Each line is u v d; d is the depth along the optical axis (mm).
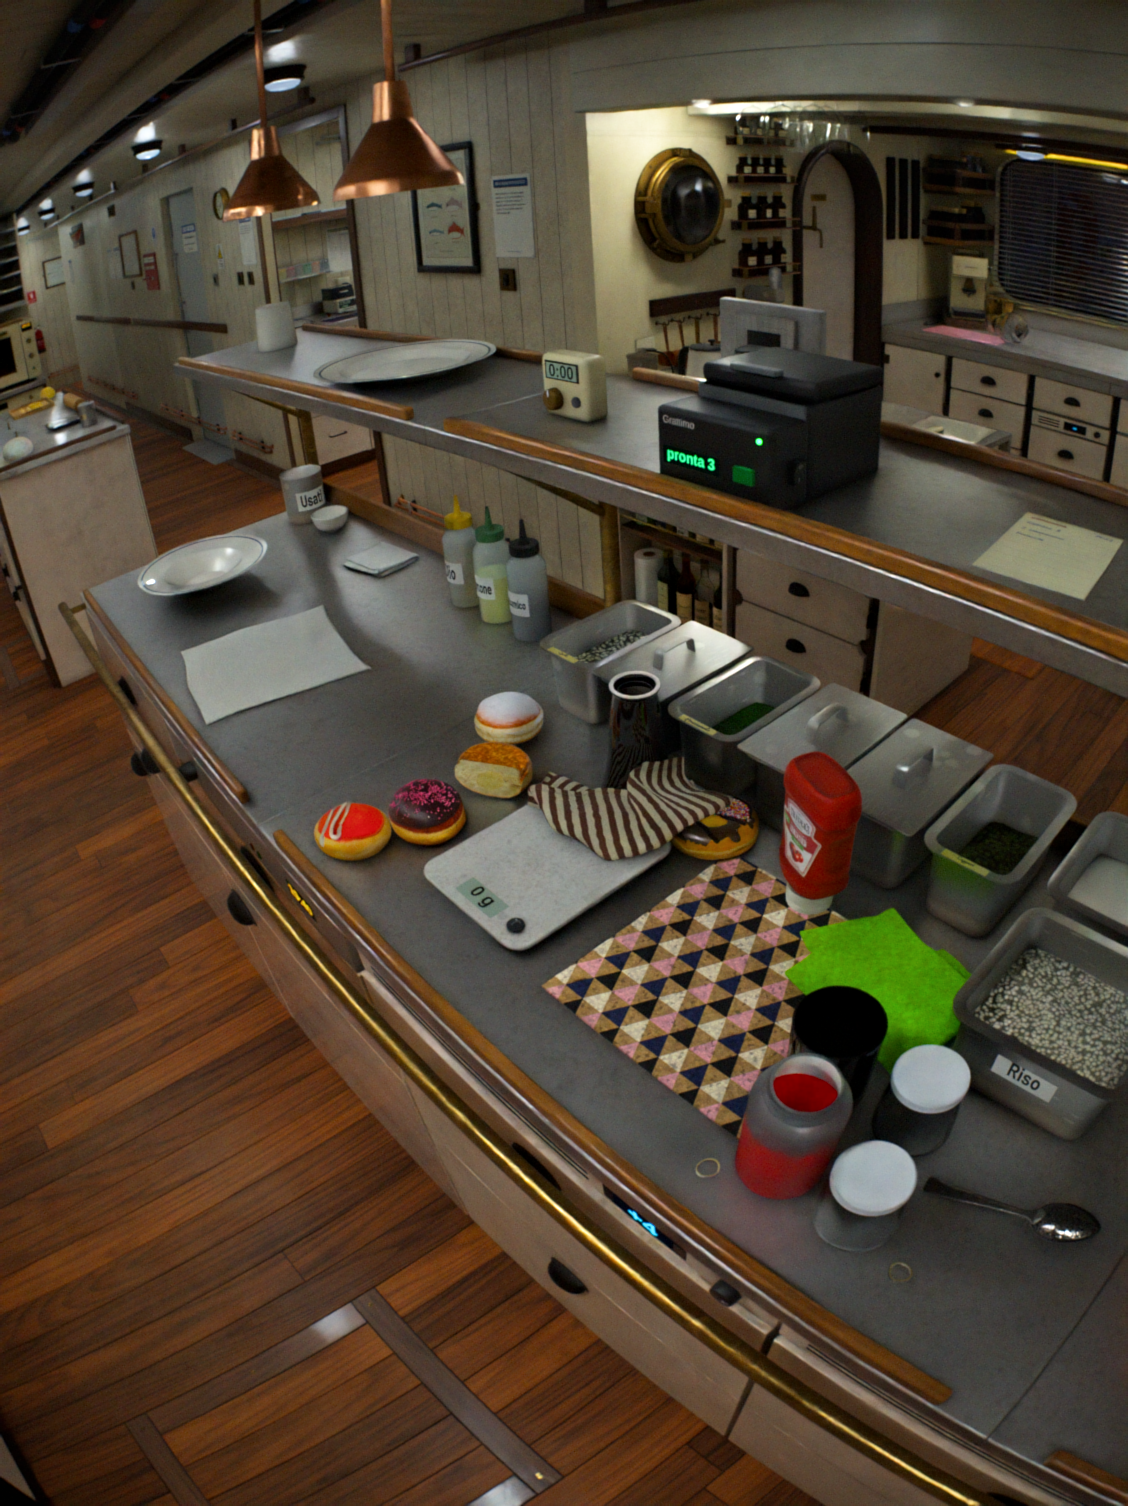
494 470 3366
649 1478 972
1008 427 3442
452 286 3088
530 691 1273
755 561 2650
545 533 3292
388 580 1606
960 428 2583
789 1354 578
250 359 1538
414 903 928
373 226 3298
